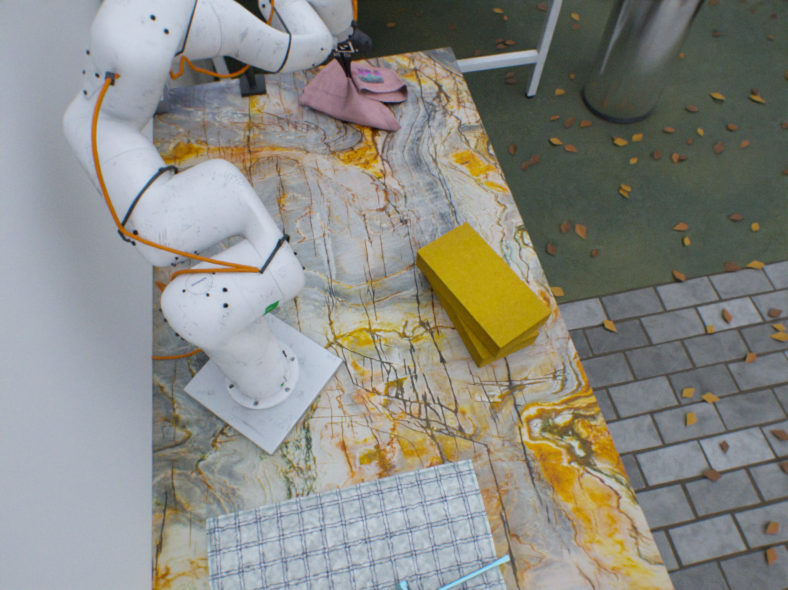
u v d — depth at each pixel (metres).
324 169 1.097
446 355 0.897
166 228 0.581
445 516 0.772
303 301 0.949
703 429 1.541
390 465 0.811
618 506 0.781
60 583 0.539
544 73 2.277
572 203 1.940
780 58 2.312
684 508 1.440
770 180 1.985
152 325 0.928
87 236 0.748
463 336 0.893
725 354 1.653
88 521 0.612
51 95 0.724
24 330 0.562
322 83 1.209
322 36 0.823
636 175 2.001
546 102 2.192
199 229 0.598
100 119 0.603
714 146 2.059
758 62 2.300
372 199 1.058
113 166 0.575
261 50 0.775
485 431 0.835
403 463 0.812
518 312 0.832
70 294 0.671
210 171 0.600
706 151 2.057
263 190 1.071
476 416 0.847
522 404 0.855
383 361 0.893
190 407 0.857
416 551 0.750
